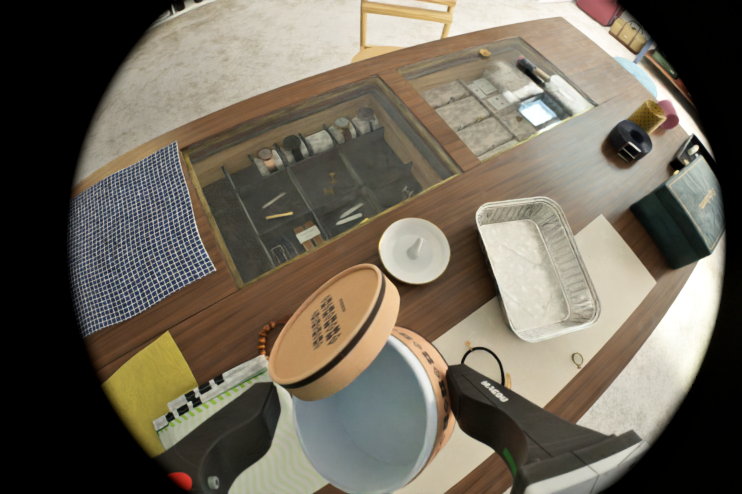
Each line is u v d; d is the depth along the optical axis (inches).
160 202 17.07
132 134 59.52
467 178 20.43
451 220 18.94
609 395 49.12
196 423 12.04
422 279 16.56
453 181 20.19
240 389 12.96
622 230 20.39
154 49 72.24
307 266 16.65
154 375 13.31
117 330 13.85
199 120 19.91
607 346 16.75
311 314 6.51
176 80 67.37
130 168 17.72
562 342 16.54
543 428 3.59
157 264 15.57
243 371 13.51
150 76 67.42
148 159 18.13
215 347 14.35
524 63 26.41
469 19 92.36
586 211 20.62
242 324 14.99
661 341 54.46
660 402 49.15
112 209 16.46
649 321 17.74
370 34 81.99
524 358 15.95
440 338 15.89
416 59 25.12
